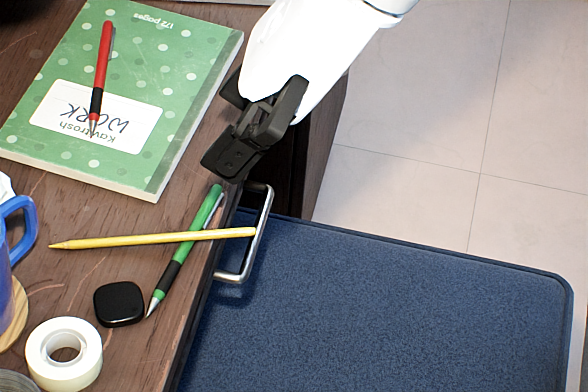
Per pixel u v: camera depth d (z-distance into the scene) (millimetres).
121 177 1076
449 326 1367
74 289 1015
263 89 878
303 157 1712
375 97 2235
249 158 910
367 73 2272
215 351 1331
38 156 1086
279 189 1768
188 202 1078
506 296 1399
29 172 1090
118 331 992
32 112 1118
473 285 1406
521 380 1334
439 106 2229
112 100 1133
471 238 2044
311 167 1795
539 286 1415
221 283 1388
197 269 1034
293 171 1738
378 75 2270
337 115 2054
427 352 1348
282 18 888
